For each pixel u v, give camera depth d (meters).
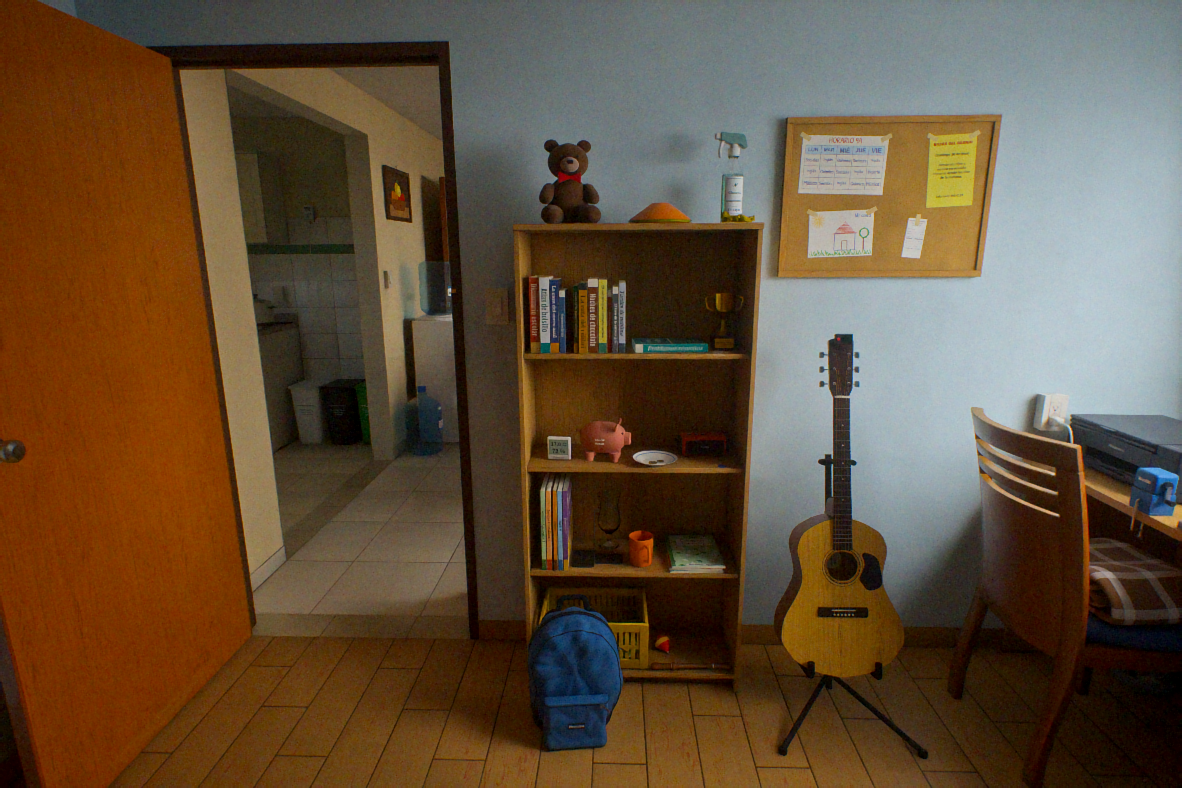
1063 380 2.103
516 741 1.895
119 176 1.758
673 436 2.183
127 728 1.794
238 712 2.020
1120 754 1.834
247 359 2.699
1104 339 2.068
